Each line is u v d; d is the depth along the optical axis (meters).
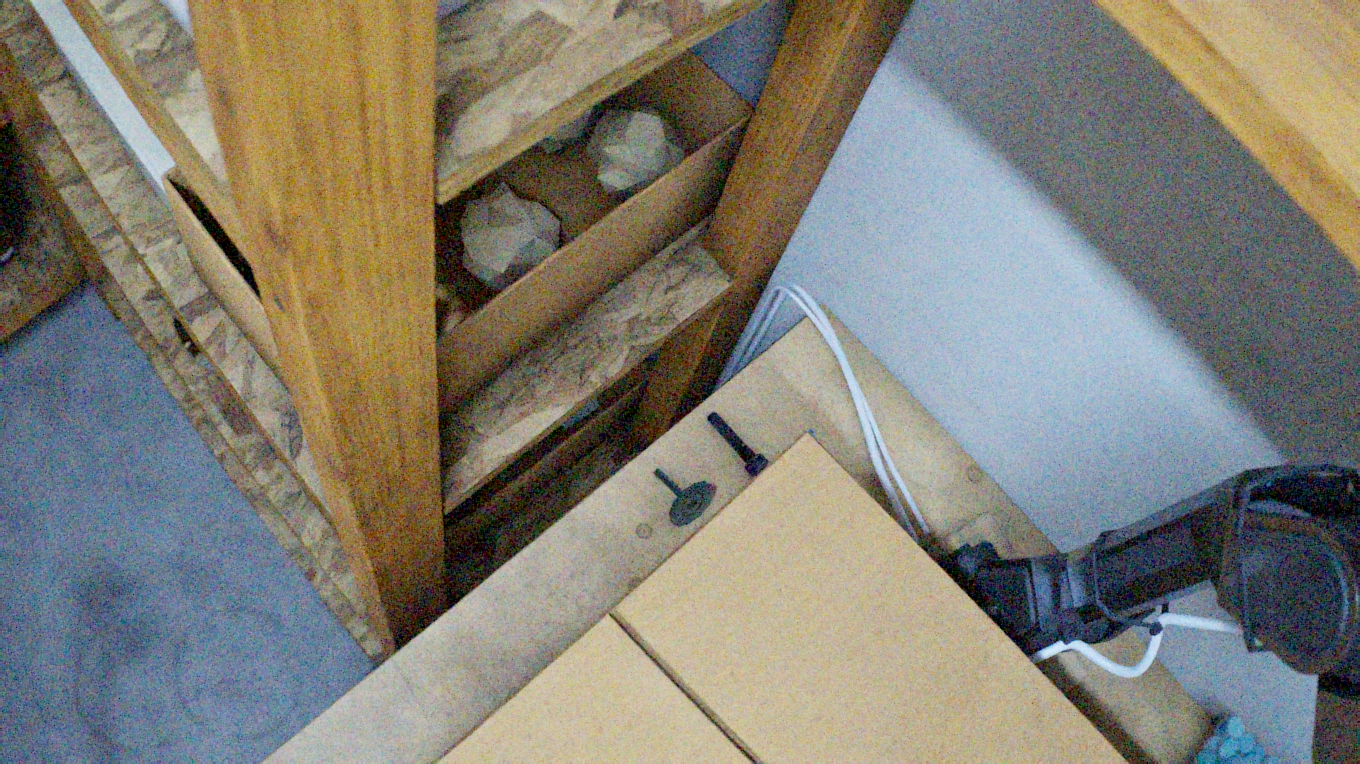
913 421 0.871
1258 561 0.422
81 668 1.452
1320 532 0.387
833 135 0.731
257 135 0.296
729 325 0.952
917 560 0.554
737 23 0.772
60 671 1.442
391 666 0.723
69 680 1.441
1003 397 0.801
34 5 0.791
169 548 1.555
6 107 1.213
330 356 0.437
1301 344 0.561
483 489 1.142
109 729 1.427
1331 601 0.377
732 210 0.790
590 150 0.818
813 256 0.877
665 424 1.106
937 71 0.659
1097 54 0.559
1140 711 0.807
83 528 1.536
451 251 0.806
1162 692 0.817
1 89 1.133
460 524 1.026
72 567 1.509
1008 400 0.798
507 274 0.749
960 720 0.524
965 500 0.852
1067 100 0.595
